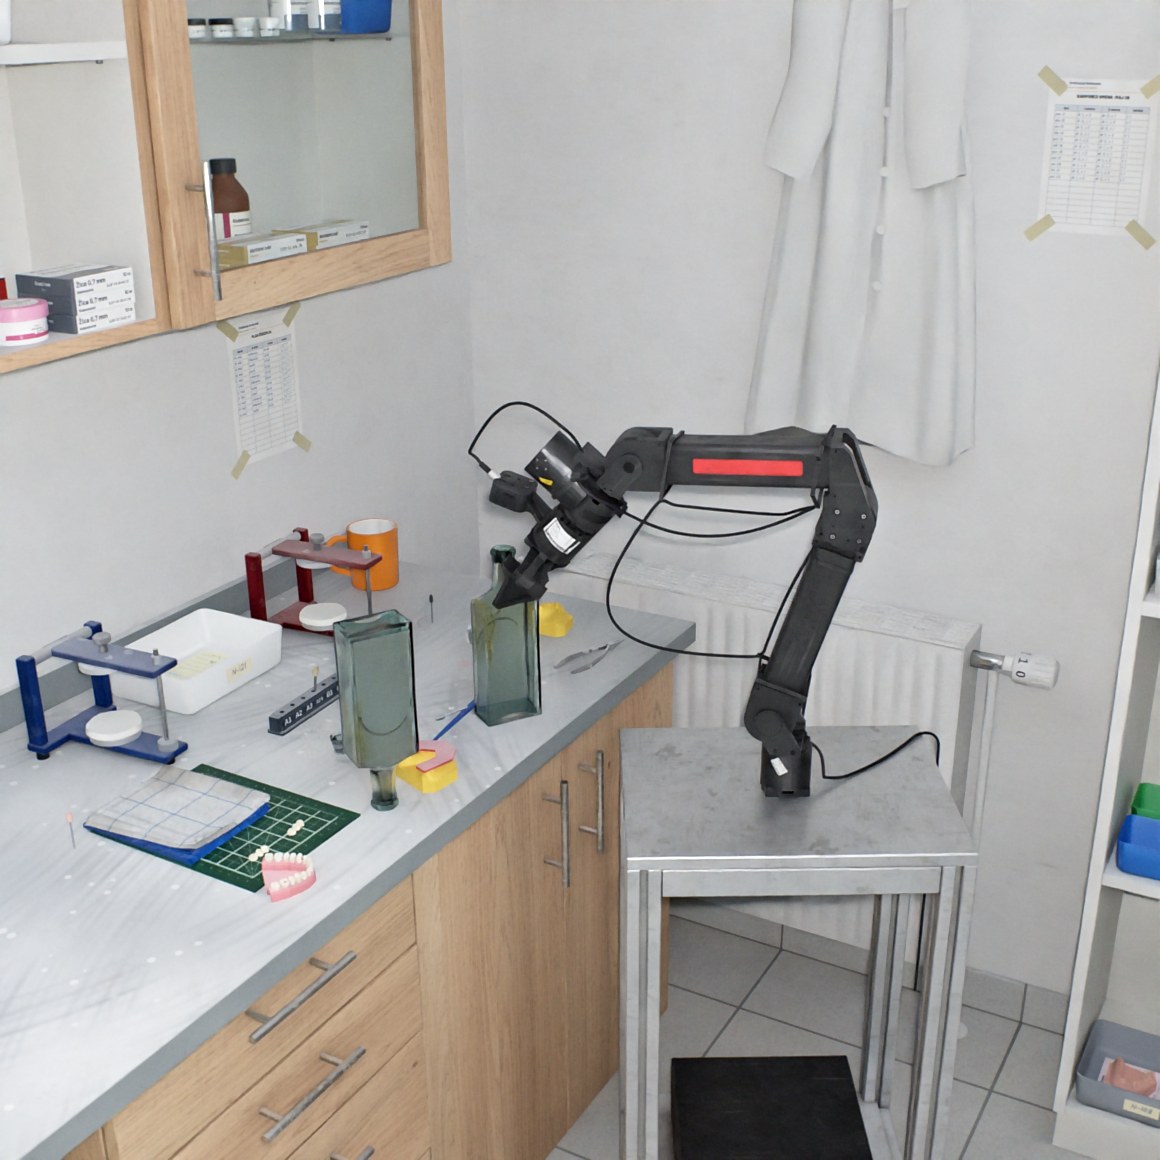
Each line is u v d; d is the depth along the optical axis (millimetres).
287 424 2199
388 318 2373
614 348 2456
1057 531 2172
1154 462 1755
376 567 2218
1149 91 1909
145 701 1863
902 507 2286
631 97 2290
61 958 1361
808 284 2167
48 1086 1194
